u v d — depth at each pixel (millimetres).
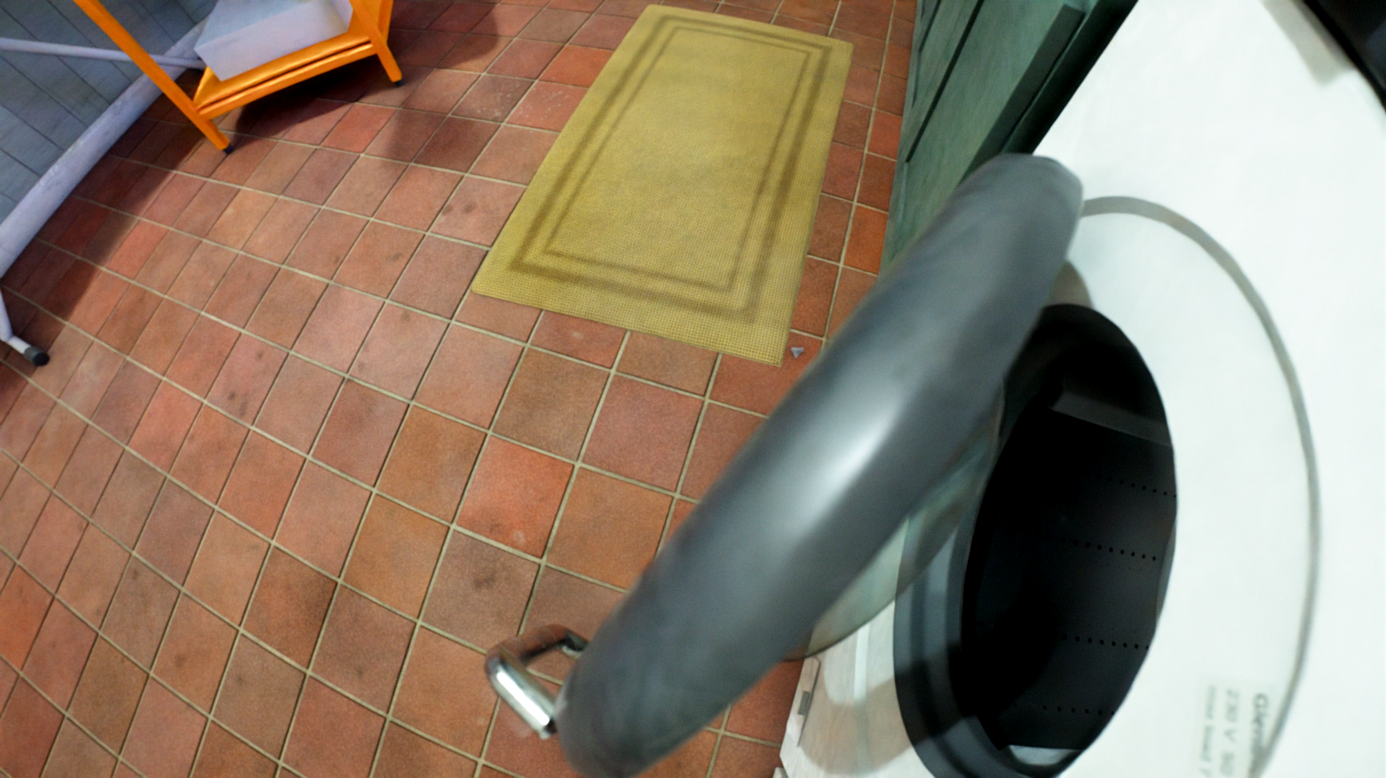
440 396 756
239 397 711
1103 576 528
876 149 1041
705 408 793
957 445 110
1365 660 74
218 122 971
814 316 867
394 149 953
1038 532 539
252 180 900
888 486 108
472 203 906
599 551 692
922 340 119
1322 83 115
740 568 113
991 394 113
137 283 775
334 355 763
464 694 589
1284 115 131
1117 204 246
